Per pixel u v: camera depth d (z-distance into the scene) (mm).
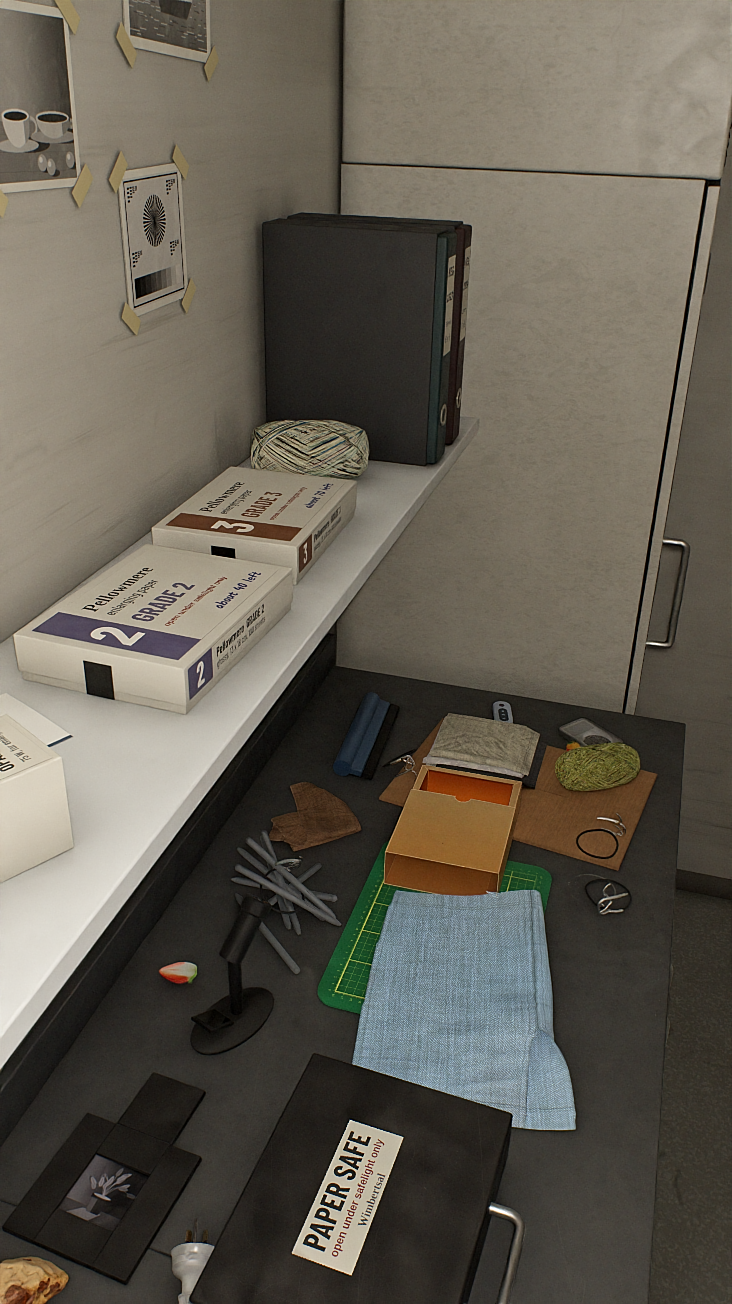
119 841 652
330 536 1075
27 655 811
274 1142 918
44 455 903
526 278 1489
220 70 1106
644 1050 1099
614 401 1529
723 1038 2190
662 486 1567
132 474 1057
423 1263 826
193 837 1318
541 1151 991
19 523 883
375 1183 885
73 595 870
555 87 1374
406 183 1479
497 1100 1034
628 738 1633
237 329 1249
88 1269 882
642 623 1672
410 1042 1093
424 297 1227
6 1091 974
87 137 892
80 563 987
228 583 898
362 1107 952
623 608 1665
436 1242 842
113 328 979
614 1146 997
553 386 1544
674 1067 2121
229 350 1236
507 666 1770
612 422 1543
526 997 1138
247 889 1304
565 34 1345
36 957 564
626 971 1197
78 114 874
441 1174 895
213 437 1230
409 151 1459
